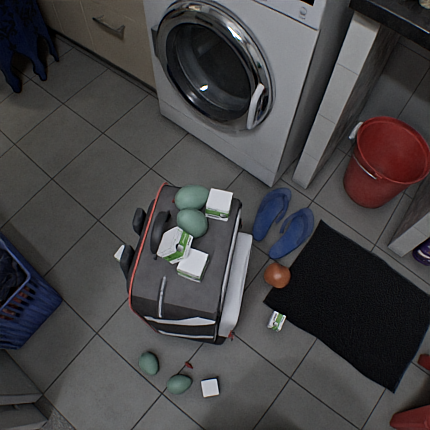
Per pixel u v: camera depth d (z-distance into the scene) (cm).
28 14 135.8
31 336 112.3
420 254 123.1
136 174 140.7
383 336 114.4
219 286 71.5
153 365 105.2
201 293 71.0
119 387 106.7
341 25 85.0
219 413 104.2
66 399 104.1
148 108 155.8
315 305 119.2
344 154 147.5
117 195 136.4
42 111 154.9
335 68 88.3
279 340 114.5
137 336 114.0
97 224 130.9
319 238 130.0
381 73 128.8
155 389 106.9
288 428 102.4
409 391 106.8
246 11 81.6
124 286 121.1
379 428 101.9
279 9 74.7
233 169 142.6
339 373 109.9
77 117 153.2
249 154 129.9
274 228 131.9
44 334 112.8
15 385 92.2
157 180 139.7
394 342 113.6
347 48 81.3
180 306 71.8
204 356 111.8
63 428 100.1
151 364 105.0
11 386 89.4
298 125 112.3
